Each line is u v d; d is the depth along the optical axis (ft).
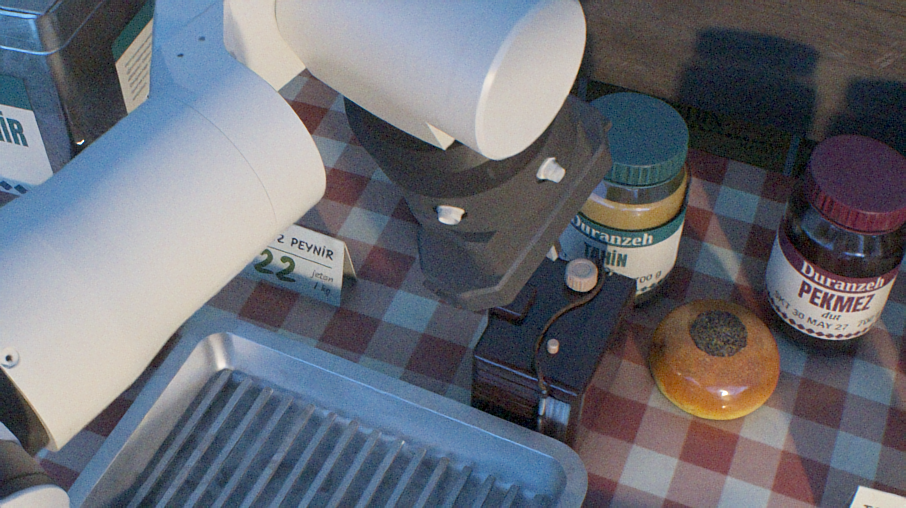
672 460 2.432
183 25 1.342
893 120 2.650
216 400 2.689
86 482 2.440
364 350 2.725
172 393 2.581
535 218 1.865
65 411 1.211
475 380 2.402
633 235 2.469
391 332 2.744
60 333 1.178
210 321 2.647
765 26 2.660
